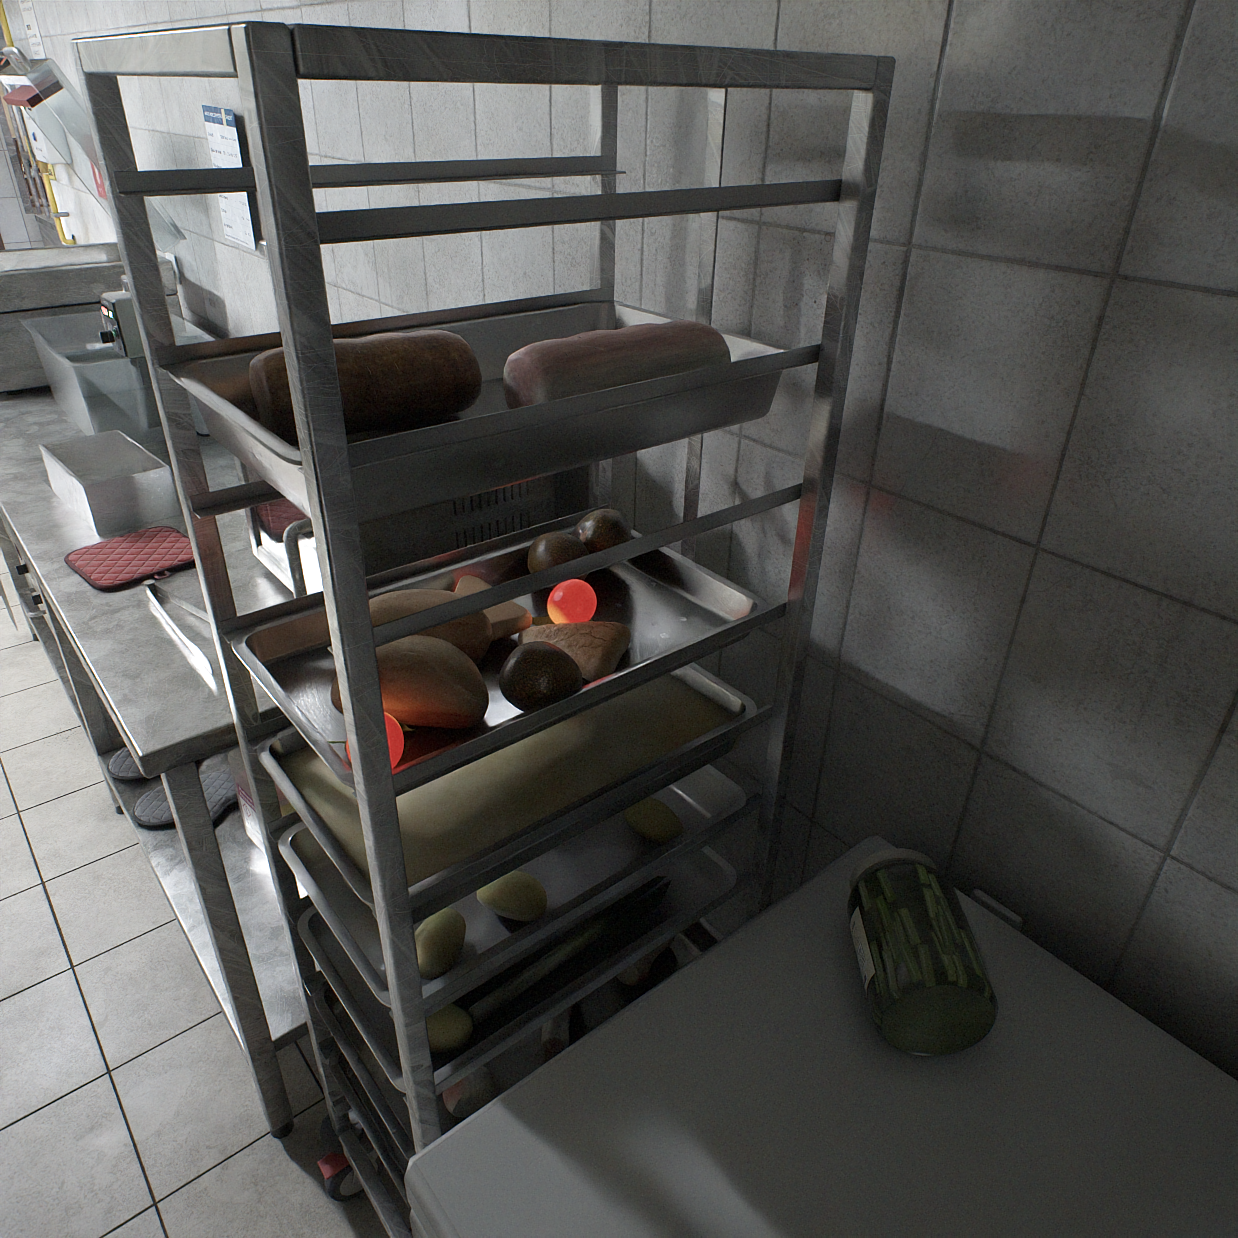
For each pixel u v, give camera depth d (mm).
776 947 948
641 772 1017
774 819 1178
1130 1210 730
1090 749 902
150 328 822
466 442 676
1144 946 922
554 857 1188
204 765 2180
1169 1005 921
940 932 830
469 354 877
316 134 1802
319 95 1742
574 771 1049
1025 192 787
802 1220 720
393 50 511
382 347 833
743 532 1196
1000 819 1014
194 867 1266
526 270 1393
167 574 1518
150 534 1640
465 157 1427
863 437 1000
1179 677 812
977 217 827
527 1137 773
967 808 1045
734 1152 765
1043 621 899
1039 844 983
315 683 970
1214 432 731
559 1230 710
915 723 1067
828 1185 743
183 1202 1518
